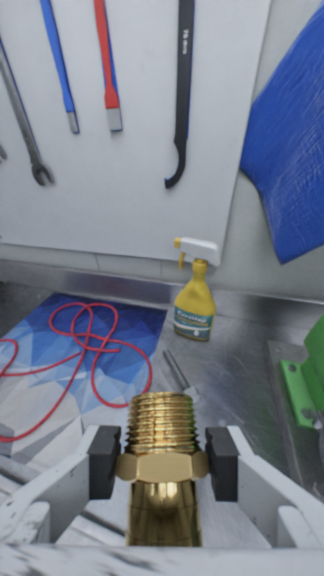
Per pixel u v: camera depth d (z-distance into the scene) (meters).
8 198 0.501
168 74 0.286
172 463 0.063
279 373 0.383
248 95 0.279
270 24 0.242
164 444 0.066
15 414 0.356
